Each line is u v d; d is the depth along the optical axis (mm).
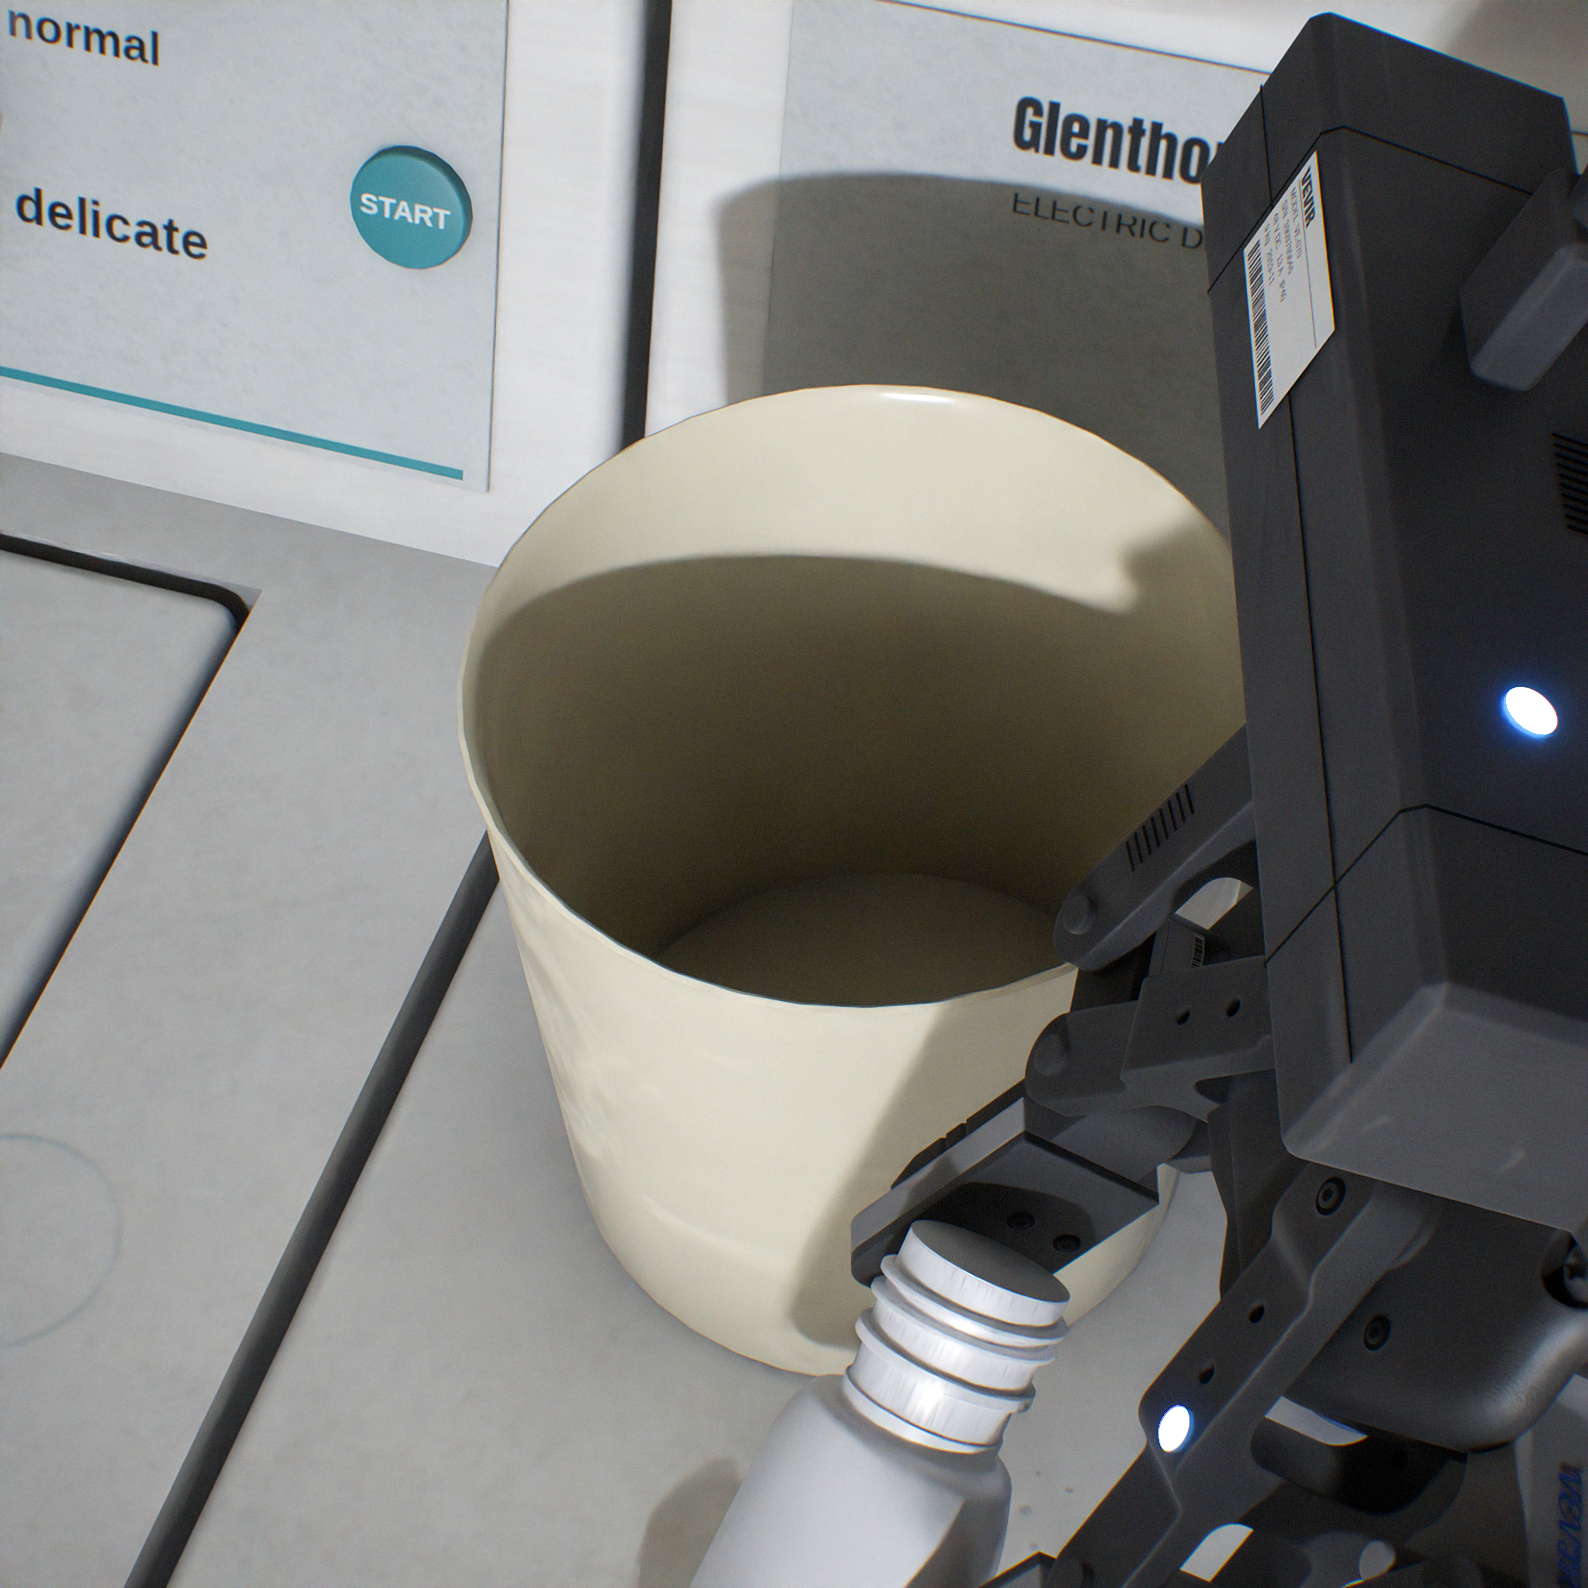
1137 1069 471
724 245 747
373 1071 724
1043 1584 455
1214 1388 434
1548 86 683
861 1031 585
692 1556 660
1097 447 649
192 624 790
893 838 736
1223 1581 459
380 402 787
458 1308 691
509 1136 713
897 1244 512
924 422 661
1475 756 342
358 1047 727
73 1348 689
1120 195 716
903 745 718
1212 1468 436
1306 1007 343
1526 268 368
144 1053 727
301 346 786
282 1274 700
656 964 586
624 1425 676
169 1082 723
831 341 748
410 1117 717
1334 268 380
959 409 658
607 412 775
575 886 694
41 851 756
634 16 732
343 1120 717
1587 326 387
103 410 810
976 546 679
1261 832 361
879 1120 606
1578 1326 406
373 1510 667
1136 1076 474
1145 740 682
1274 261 393
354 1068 724
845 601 692
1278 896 354
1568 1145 338
